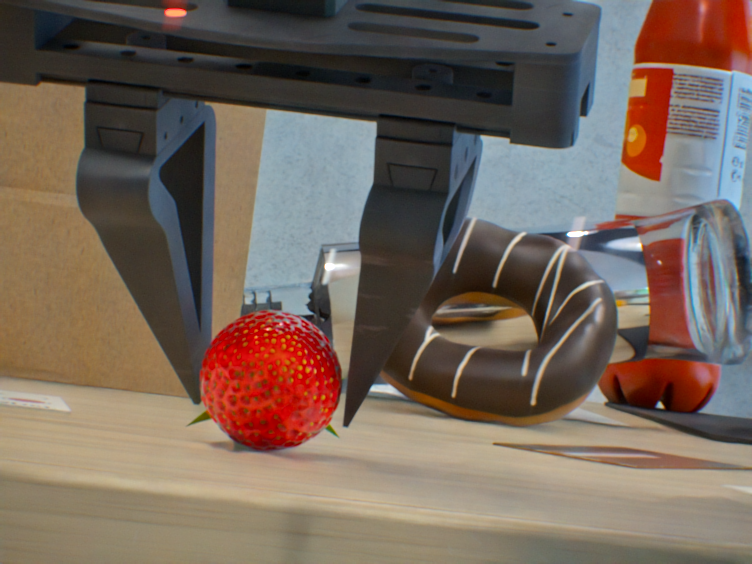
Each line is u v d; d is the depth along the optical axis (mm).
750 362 2616
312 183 2564
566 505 511
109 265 751
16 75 540
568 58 502
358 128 2569
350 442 636
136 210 536
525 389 822
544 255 881
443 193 523
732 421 1082
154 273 554
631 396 1105
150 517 446
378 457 591
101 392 727
